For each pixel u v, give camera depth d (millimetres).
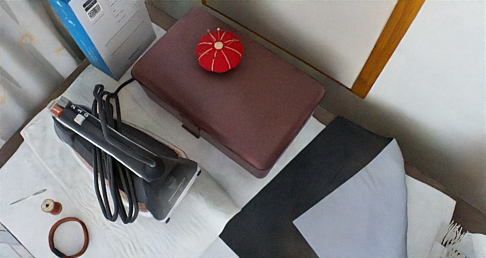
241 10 712
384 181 623
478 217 606
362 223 601
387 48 568
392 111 725
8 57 646
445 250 533
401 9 488
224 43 574
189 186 609
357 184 626
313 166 640
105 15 573
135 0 620
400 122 737
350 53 611
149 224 599
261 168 547
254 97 573
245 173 637
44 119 671
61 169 634
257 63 597
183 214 606
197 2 863
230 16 756
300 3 588
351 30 564
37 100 774
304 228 598
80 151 569
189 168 560
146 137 577
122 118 674
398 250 566
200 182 622
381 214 604
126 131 576
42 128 664
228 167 641
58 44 713
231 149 560
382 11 492
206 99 572
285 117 560
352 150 650
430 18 488
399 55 588
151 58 602
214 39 576
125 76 712
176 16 995
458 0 436
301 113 564
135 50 704
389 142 678
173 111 632
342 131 664
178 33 621
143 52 733
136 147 493
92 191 620
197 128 572
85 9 527
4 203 613
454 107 597
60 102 507
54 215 606
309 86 581
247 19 725
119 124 563
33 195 618
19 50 665
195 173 605
